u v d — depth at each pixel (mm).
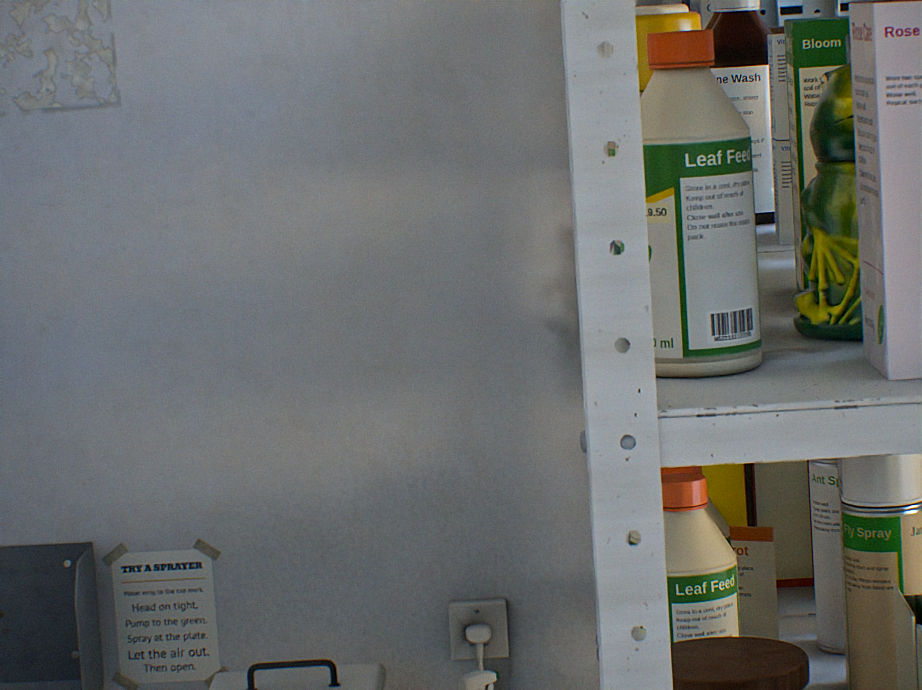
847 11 3489
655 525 1251
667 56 1341
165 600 3644
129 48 3547
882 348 1313
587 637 3631
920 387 1267
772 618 1858
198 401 3607
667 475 1674
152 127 3560
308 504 3620
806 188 1480
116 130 3562
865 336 1372
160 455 3618
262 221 3572
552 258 3565
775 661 1503
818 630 1917
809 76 1581
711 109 1336
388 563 3627
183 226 3576
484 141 3547
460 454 3604
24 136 3567
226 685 3275
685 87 1339
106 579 3644
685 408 1248
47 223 3582
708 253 1335
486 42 3530
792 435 1246
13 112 3564
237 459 3615
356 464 3611
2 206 3581
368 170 3558
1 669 3661
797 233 1675
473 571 3625
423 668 3645
